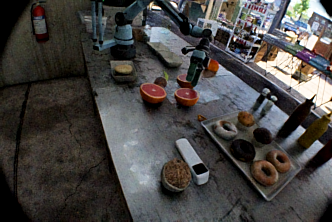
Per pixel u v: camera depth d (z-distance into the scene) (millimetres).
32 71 1911
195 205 395
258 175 460
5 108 1572
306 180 512
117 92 689
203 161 503
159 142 527
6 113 1526
